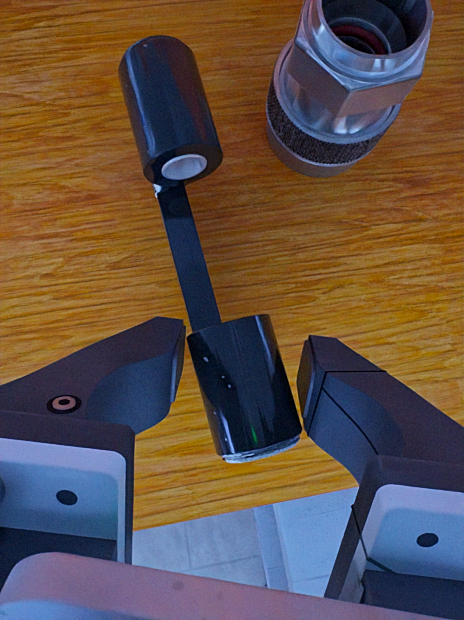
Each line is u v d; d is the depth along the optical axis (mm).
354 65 131
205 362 117
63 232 181
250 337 116
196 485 169
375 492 64
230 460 116
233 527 876
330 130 160
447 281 189
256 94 196
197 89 129
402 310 186
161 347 113
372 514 64
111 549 63
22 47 192
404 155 197
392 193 194
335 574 78
